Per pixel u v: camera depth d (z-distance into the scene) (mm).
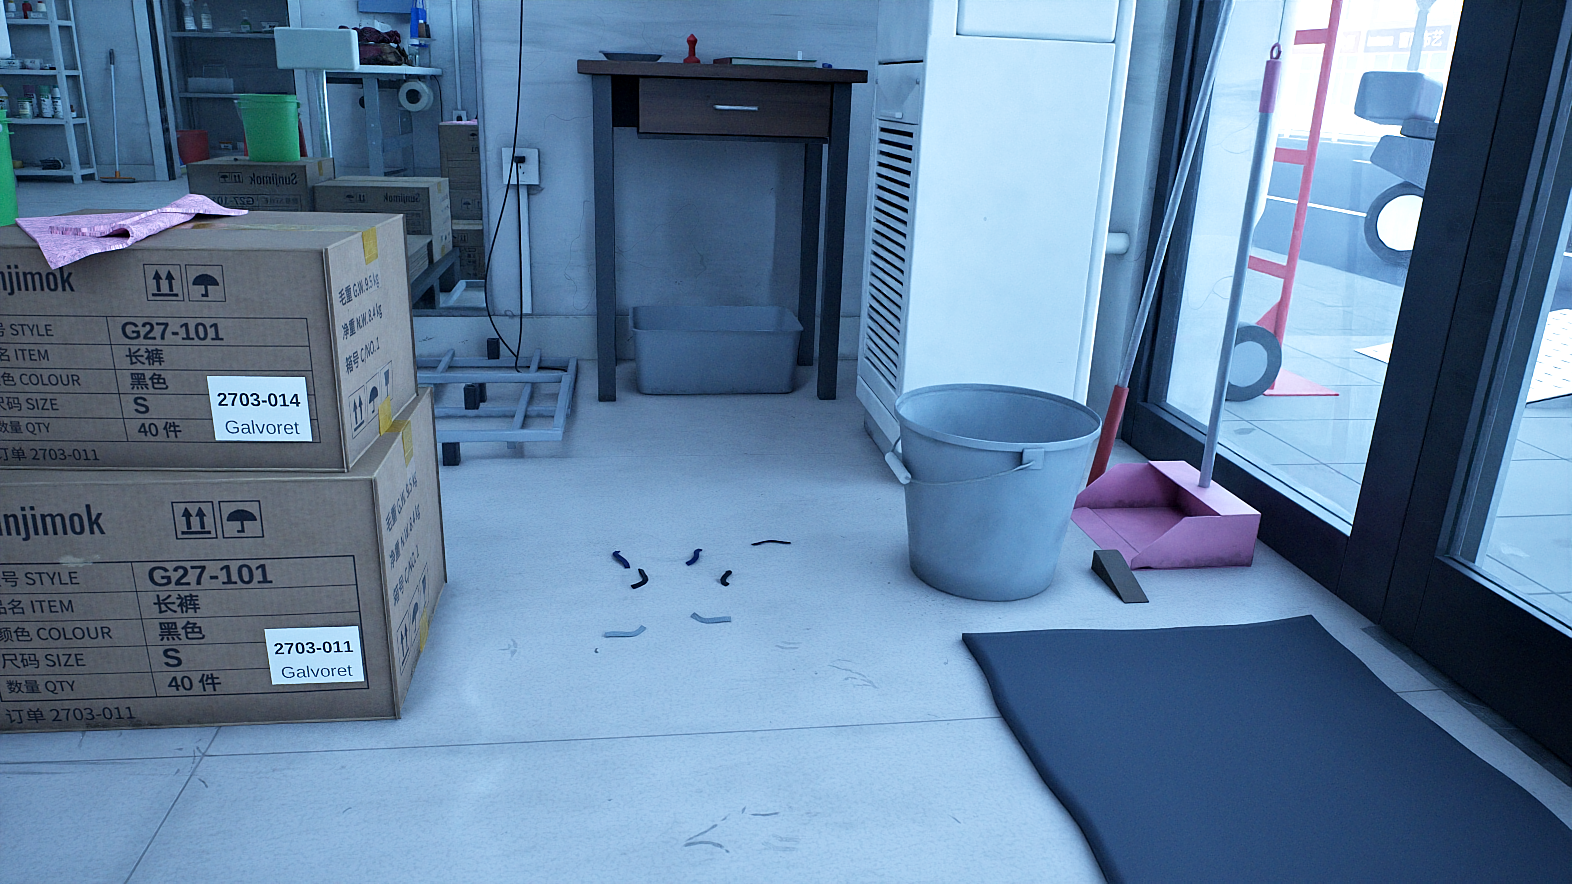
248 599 1135
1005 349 1912
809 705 1270
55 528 1082
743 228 2760
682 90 2247
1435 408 1382
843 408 2454
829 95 2293
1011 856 1027
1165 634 1445
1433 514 1387
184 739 1156
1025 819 1081
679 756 1164
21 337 1050
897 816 1080
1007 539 1497
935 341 1888
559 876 980
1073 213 1848
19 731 1150
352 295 1128
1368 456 1521
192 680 1157
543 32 2540
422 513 1363
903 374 1902
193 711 1171
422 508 1363
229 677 1162
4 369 1060
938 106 1756
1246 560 1685
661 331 2440
